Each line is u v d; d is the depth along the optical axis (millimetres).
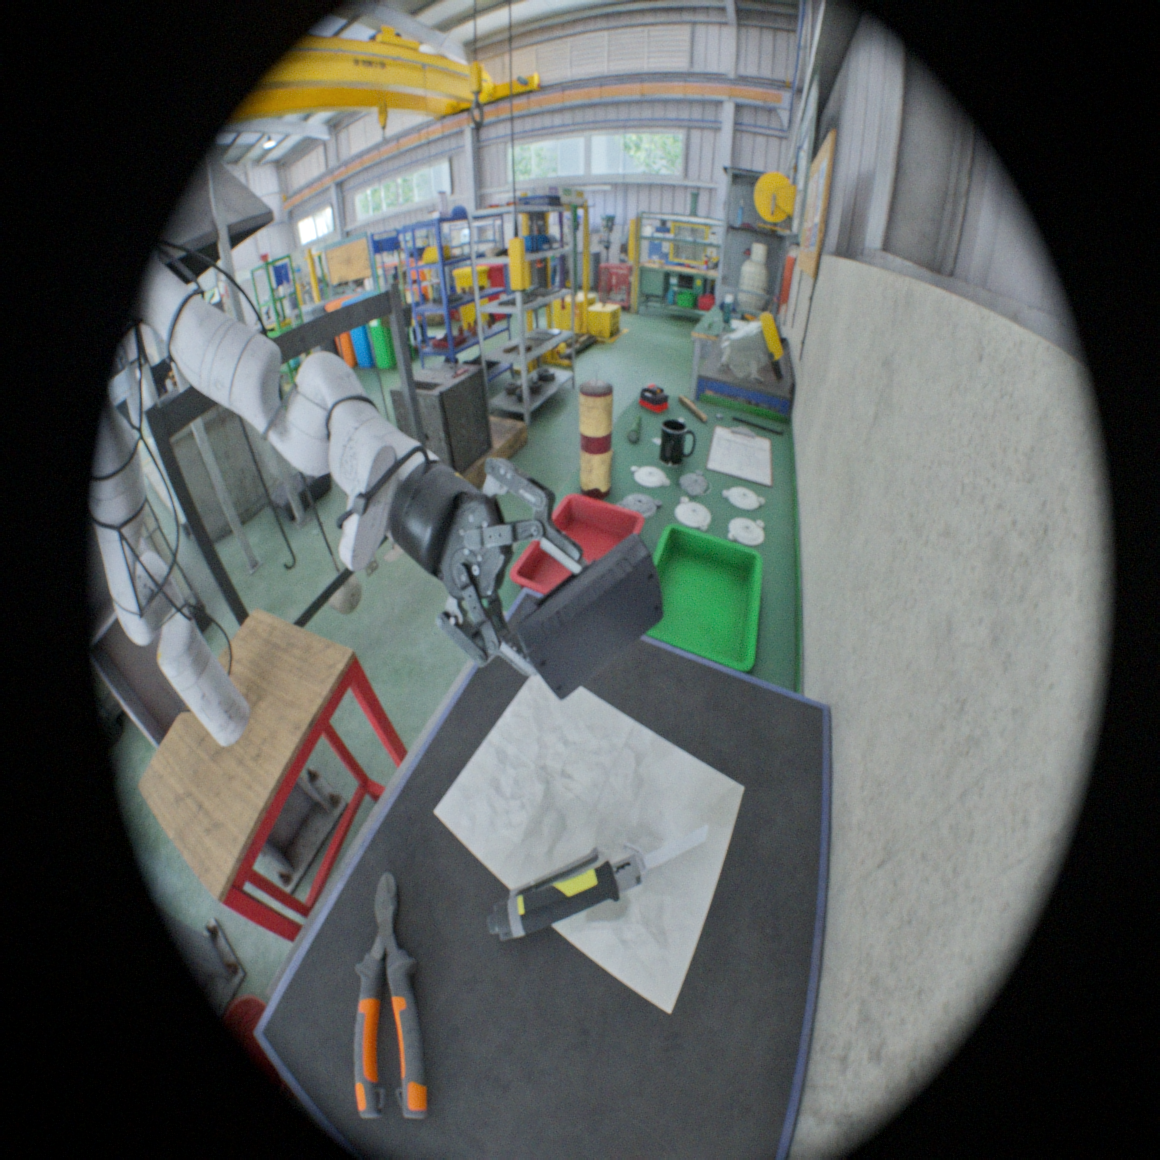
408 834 357
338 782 1321
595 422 915
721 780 407
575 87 7184
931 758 225
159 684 631
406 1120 186
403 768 441
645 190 8417
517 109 7815
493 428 3093
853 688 411
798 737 438
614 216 8825
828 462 743
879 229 512
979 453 223
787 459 1246
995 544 194
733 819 378
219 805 456
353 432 301
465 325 6370
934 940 155
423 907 312
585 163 8453
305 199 11437
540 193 9376
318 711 615
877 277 514
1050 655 126
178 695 691
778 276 3118
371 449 247
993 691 172
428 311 3249
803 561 824
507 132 8659
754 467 1185
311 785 1275
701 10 5488
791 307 2114
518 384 3649
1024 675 146
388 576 2129
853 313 662
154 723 613
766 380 1573
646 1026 257
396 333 1522
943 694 230
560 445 3223
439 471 304
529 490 287
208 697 479
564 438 3314
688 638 726
